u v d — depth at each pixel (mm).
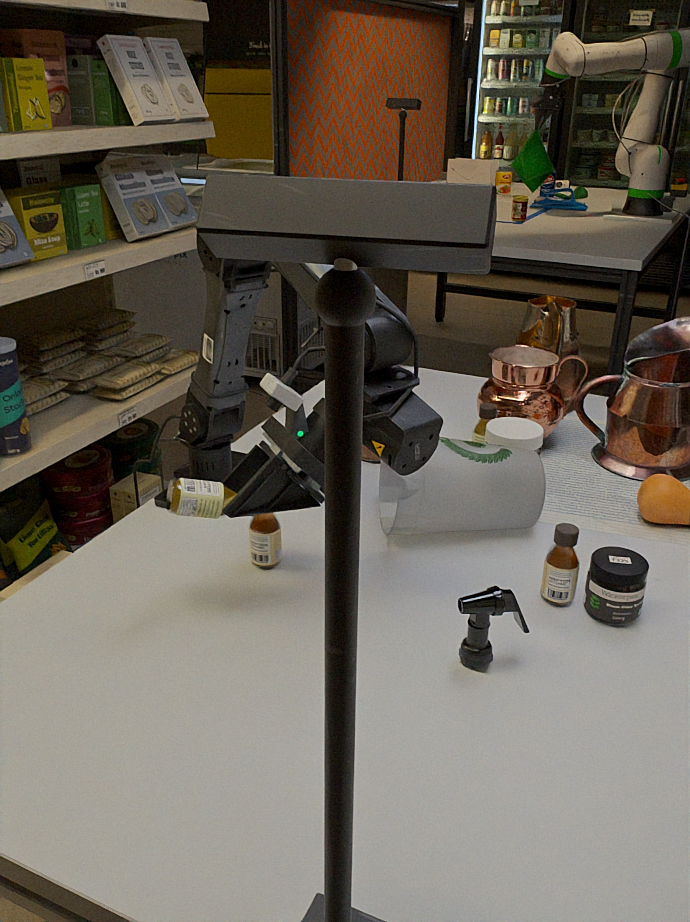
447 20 4005
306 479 844
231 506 837
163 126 1814
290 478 852
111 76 1761
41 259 1706
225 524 1086
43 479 2109
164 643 858
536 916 583
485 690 797
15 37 1692
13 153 1457
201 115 1923
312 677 812
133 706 772
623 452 1231
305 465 821
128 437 2283
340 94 3220
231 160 4502
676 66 2976
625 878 612
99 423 1815
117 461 2271
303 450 814
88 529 2157
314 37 2966
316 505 861
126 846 633
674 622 900
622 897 597
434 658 840
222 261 925
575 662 837
